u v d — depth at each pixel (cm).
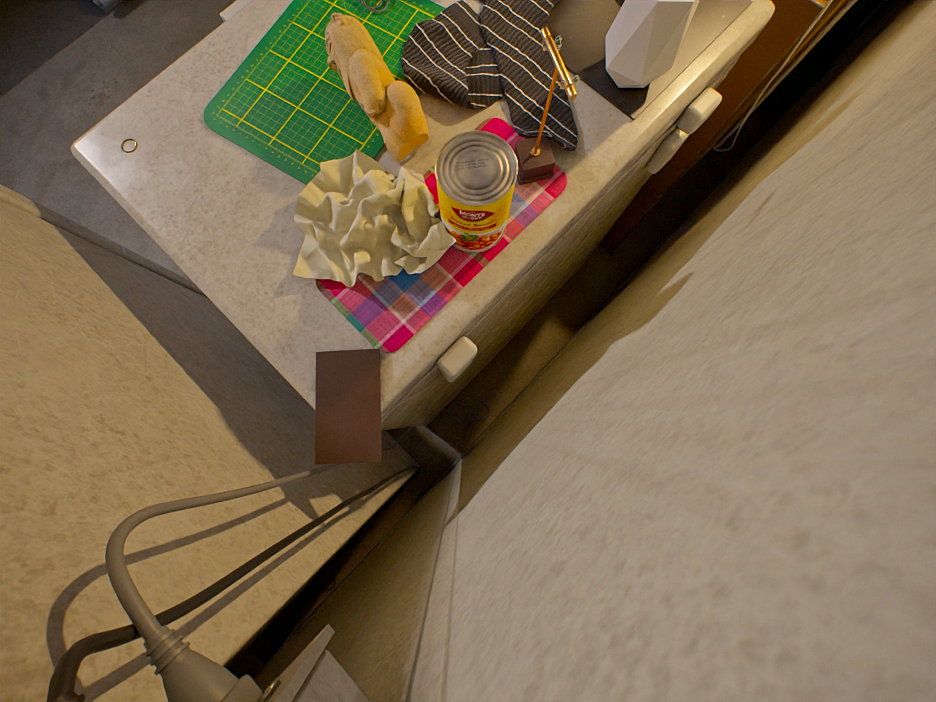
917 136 20.2
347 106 48.9
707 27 50.1
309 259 45.3
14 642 16.2
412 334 43.8
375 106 42.7
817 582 7.2
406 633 25.4
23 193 142.6
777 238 26.4
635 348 36.1
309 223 44.6
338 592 99.3
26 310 33.5
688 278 41.8
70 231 55.6
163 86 50.2
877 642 5.9
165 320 55.3
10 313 31.7
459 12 50.6
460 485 64.3
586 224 61.1
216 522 31.1
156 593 22.6
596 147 47.7
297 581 33.1
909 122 22.9
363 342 43.9
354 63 42.2
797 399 11.7
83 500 23.7
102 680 17.5
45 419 26.2
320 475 54.6
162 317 55.3
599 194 49.4
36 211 51.2
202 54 51.0
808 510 8.5
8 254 38.1
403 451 117.3
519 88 48.5
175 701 15.1
